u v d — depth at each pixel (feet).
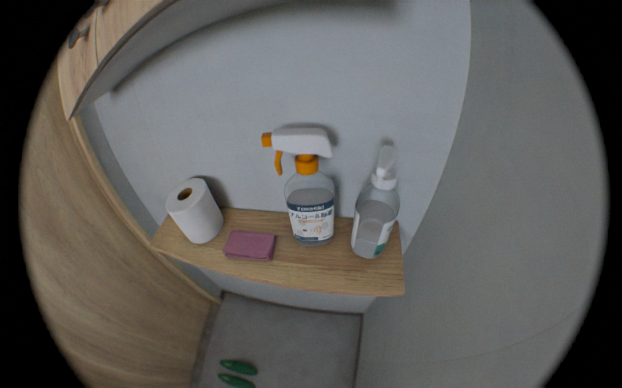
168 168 1.354
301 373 2.697
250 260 1.206
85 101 0.412
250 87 0.850
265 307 3.763
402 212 1.308
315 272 1.132
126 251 1.706
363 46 0.641
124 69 0.516
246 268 1.164
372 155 1.040
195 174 1.356
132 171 1.474
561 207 0.170
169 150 1.210
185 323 2.720
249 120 0.991
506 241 0.423
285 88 0.842
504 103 0.386
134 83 0.774
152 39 0.375
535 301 0.202
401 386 0.845
